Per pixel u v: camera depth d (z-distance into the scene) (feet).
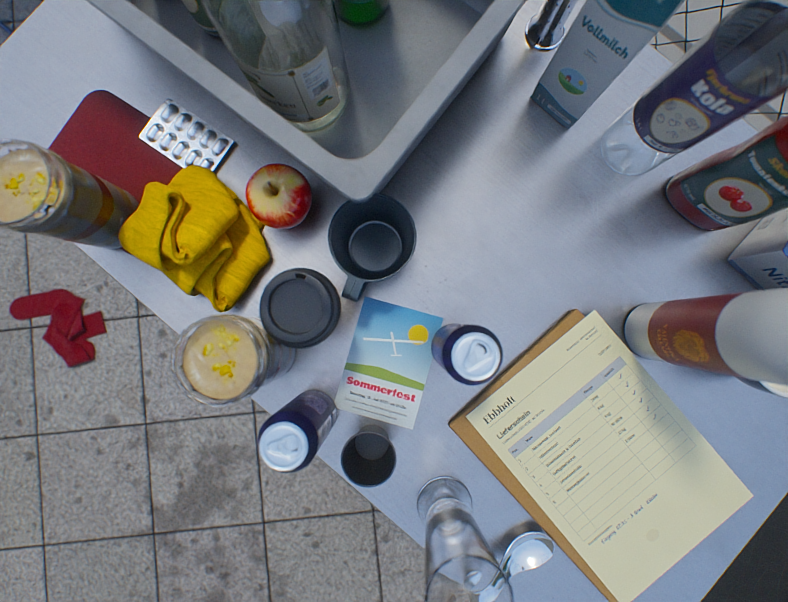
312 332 1.099
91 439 4.203
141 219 1.297
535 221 1.494
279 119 0.977
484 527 1.438
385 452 1.435
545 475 1.406
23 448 4.201
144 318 4.267
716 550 1.433
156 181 1.494
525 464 1.408
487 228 1.493
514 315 1.476
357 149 1.492
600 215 1.495
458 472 1.448
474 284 1.480
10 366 4.245
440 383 1.464
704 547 1.434
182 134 1.502
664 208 1.496
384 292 1.479
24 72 1.525
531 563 1.403
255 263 1.415
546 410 1.418
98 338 4.257
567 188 1.500
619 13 1.019
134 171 1.496
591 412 1.417
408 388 1.461
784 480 1.445
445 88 0.980
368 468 1.374
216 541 4.150
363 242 1.480
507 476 1.409
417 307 1.476
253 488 4.176
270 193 1.309
